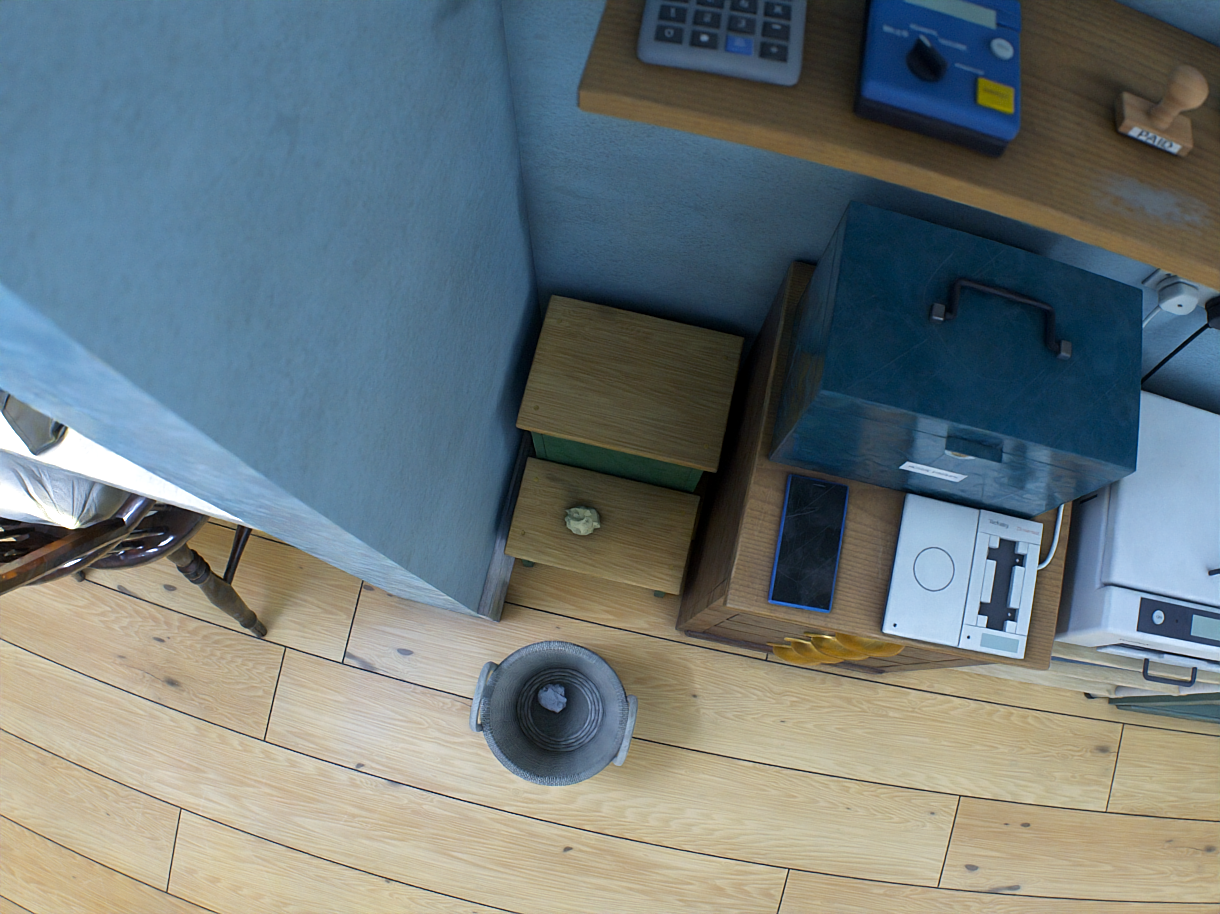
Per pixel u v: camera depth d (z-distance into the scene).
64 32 0.252
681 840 1.642
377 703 1.685
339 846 1.615
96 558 1.067
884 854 1.641
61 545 0.942
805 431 0.955
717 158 0.986
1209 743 1.696
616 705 1.514
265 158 0.442
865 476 1.062
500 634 1.724
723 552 1.200
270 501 0.674
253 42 0.389
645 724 1.692
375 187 0.620
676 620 1.740
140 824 1.602
